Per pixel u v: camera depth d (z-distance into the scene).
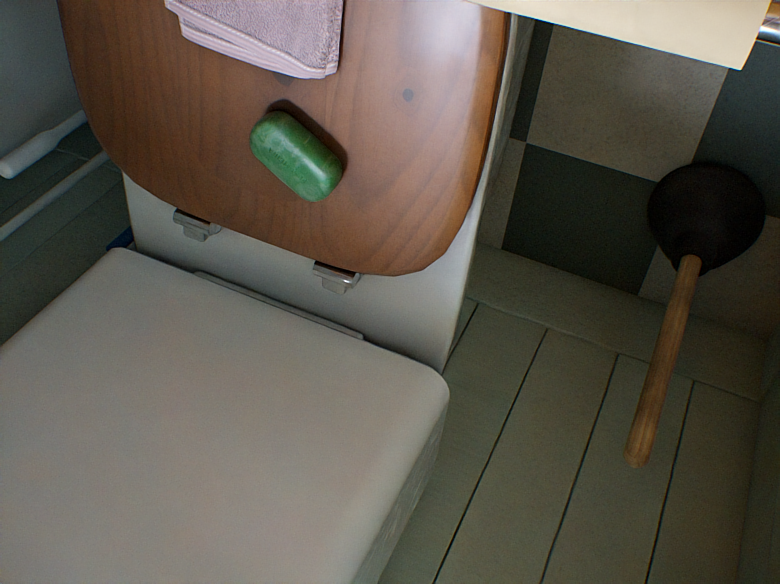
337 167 0.635
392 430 0.729
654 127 1.003
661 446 0.973
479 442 0.960
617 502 0.912
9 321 1.048
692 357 1.077
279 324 0.813
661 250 1.100
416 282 0.761
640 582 0.844
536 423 0.986
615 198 1.083
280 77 0.626
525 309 1.122
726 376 1.056
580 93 1.017
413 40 0.560
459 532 0.872
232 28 0.599
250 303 0.832
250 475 0.685
